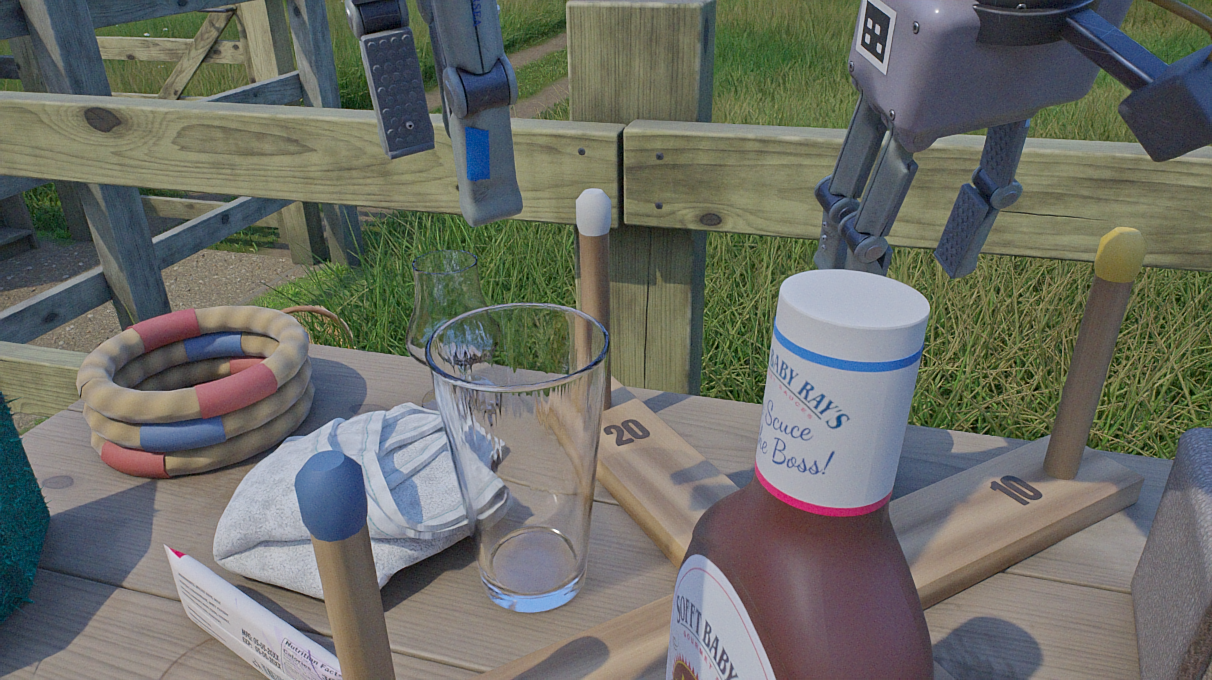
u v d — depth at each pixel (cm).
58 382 108.7
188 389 54.5
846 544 24.4
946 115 31.7
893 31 30.7
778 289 237.6
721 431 60.4
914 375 22.9
